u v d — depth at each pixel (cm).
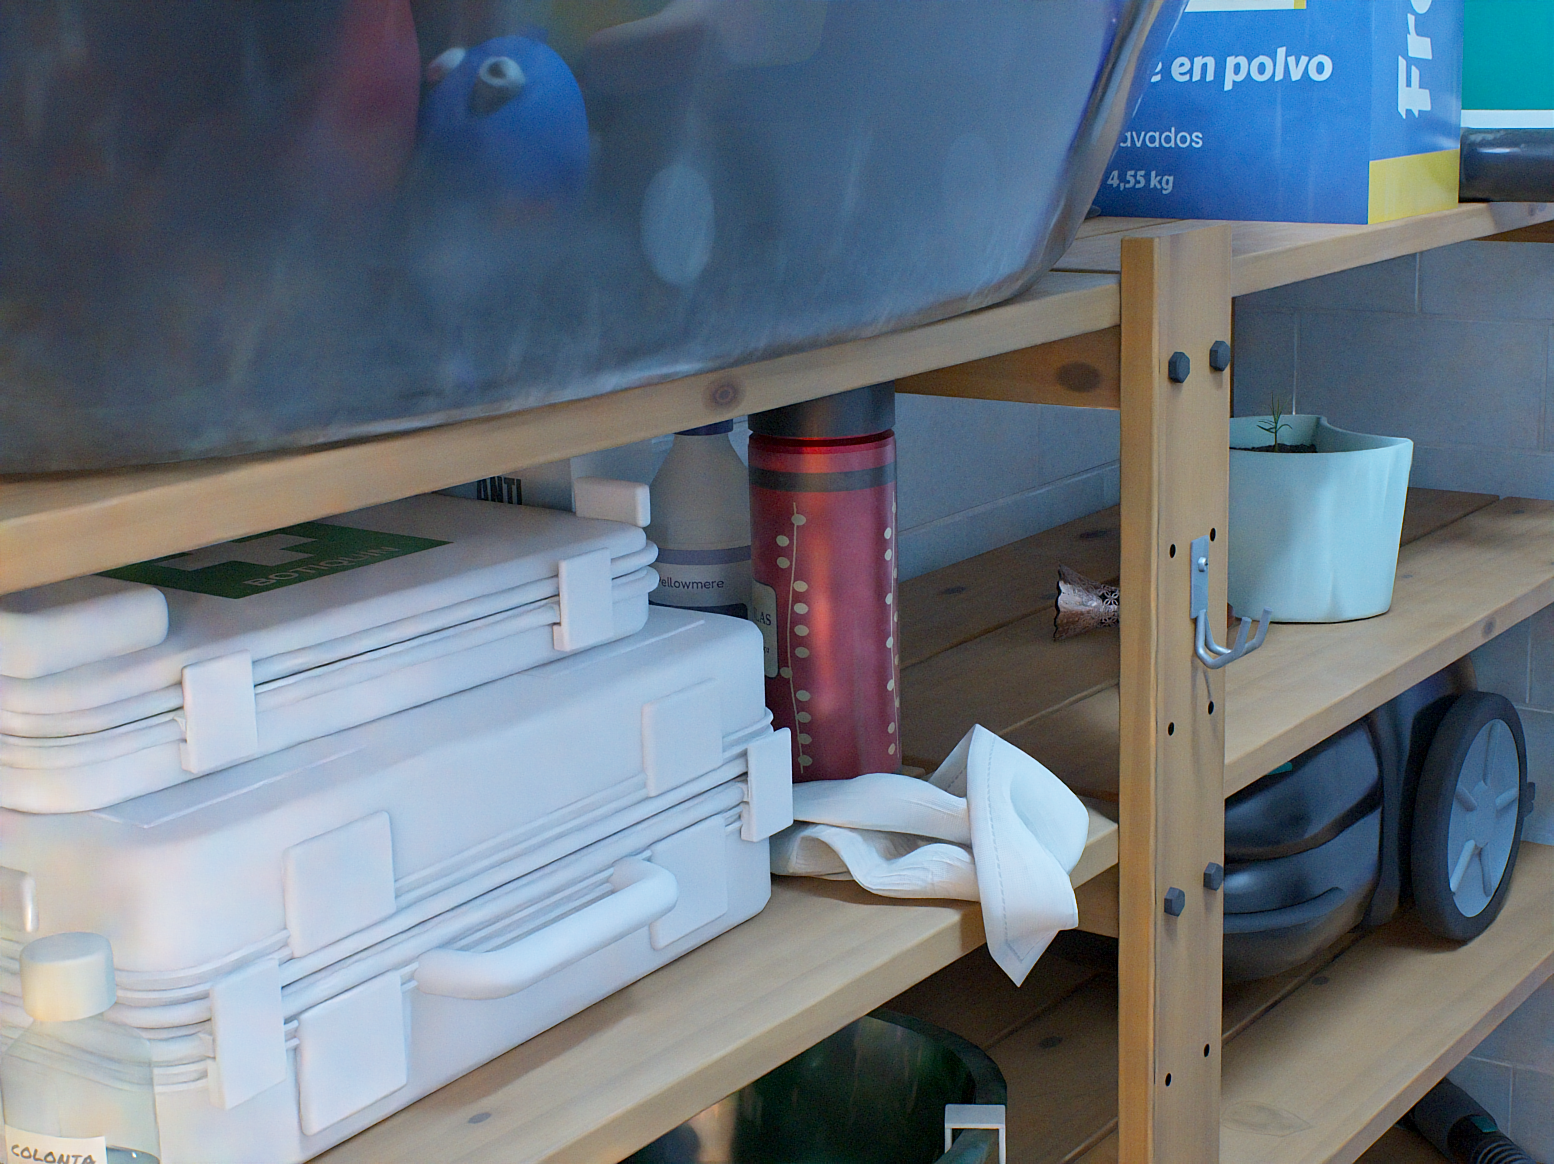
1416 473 195.3
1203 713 115.0
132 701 78.3
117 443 72.8
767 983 95.9
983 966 167.6
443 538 97.1
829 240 131.7
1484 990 161.3
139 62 65.2
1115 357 108.9
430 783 84.5
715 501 115.5
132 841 76.1
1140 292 106.9
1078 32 110.1
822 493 109.1
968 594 158.4
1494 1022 159.5
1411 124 134.0
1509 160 140.2
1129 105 138.4
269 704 82.8
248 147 67.3
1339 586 147.5
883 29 95.8
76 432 75.0
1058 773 121.0
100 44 64.7
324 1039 80.6
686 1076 88.0
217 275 69.0
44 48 64.5
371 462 71.9
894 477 111.3
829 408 108.2
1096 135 140.1
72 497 64.6
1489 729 168.7
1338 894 153.1
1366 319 195.1
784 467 109.3
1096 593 144.5
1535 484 189.8
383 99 71.2
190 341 70.7
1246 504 147.3
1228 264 111.9
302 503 69.9
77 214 66.1
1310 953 154.8
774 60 89.9
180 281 68.5
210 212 67.6
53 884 77.2
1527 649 192.8
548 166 74.5
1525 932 171.0
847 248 126.2
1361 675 137.0
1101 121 139.7
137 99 65.4
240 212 68.1
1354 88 130.1
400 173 74.3
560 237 76.0
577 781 91.3
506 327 97.7
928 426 167.5
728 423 116.5
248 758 83.1
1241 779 123.6
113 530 64.5
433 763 84.6
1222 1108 145.2
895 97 95.9
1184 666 112.8
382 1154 82.3
